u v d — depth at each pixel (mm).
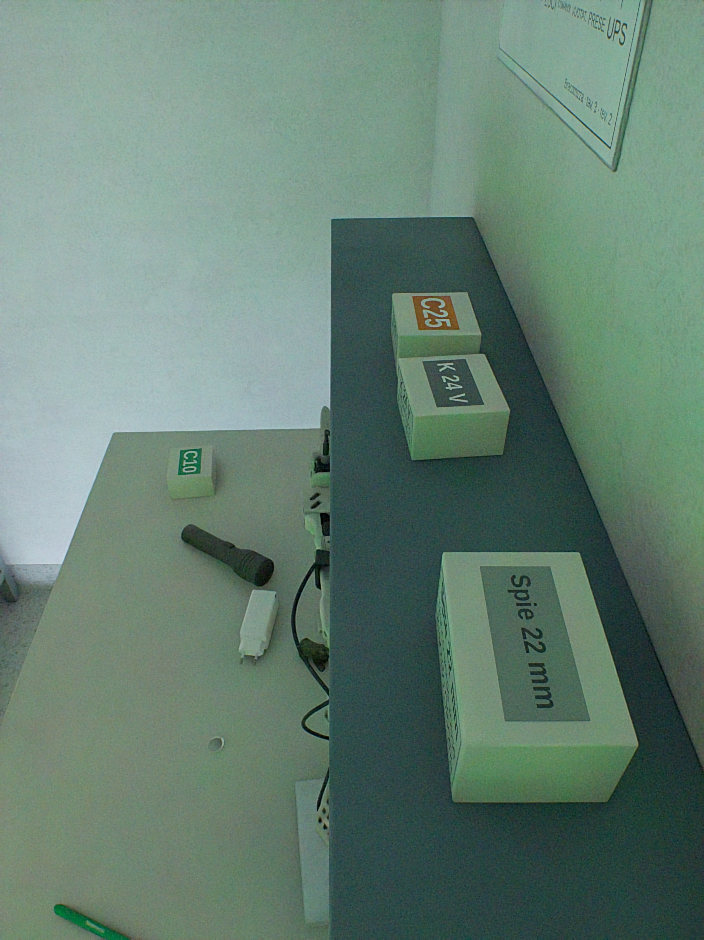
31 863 732
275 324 1592
